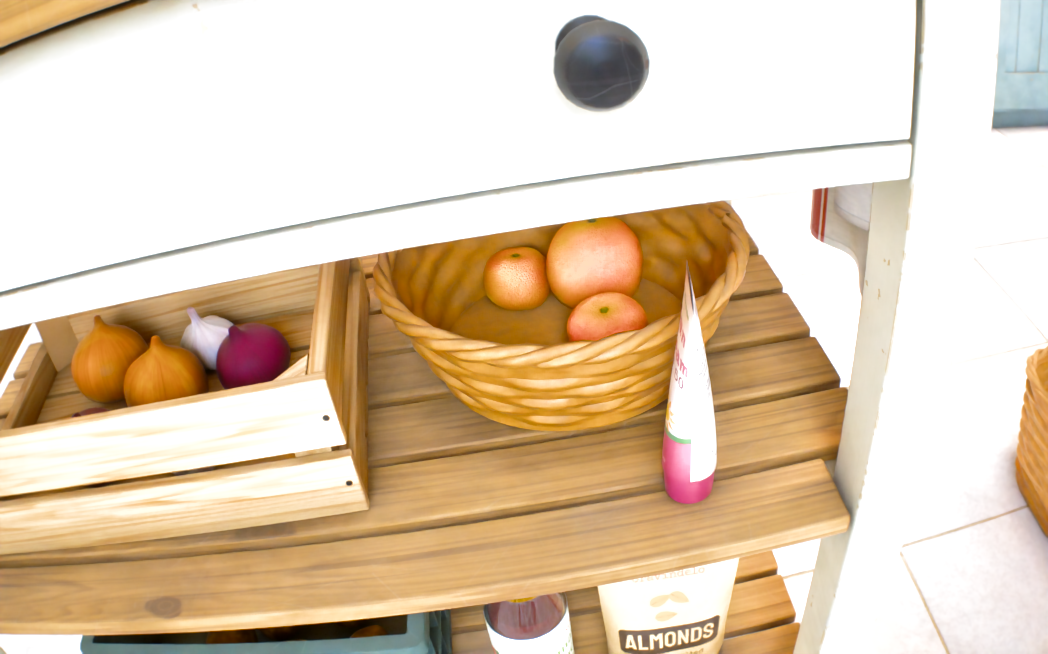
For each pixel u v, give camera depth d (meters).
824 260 1.574
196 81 0.295
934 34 0.309
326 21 0.289
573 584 0.490
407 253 0.659
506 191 0.343
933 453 1.126
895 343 0.407
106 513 0.521
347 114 0.312
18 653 0.995
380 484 0.567
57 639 1.019
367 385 0.658
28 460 0.486
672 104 0.323
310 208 0.333
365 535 0.541
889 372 0.418
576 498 0.540
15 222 0.316
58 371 0.718
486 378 0.553
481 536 0.520
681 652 0.714
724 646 0.758
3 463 0.485
